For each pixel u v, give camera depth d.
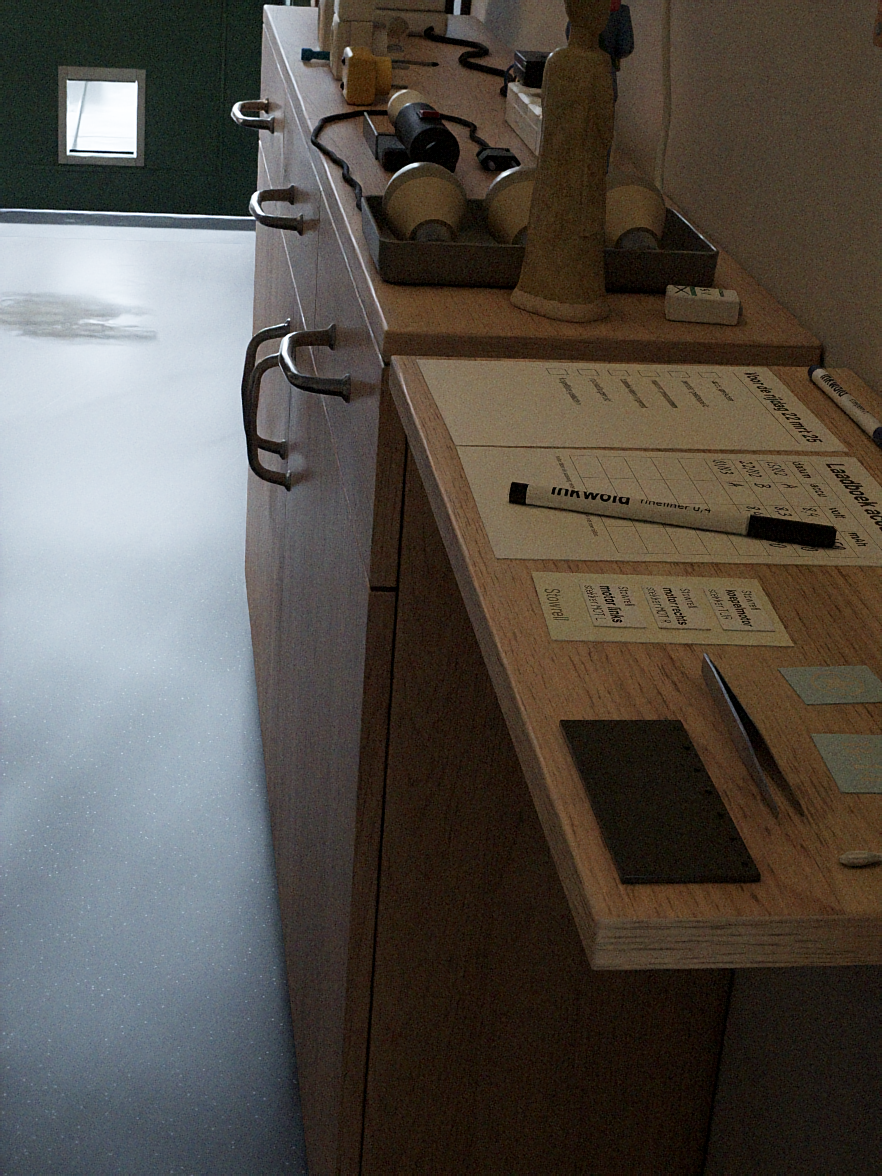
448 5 3.667
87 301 4.365
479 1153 1.473
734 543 0.926
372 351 1.280
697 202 1.560
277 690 2.147
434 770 1.342
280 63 2.224
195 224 5.091
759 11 1.403
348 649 1.409
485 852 1.372
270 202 2.373
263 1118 1.857
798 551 0.922
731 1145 1.441
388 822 1.353
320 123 1.803
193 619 2.872
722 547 0.921
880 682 0.797
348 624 1.411
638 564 0.896
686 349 1.247
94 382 3.846
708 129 1.530
